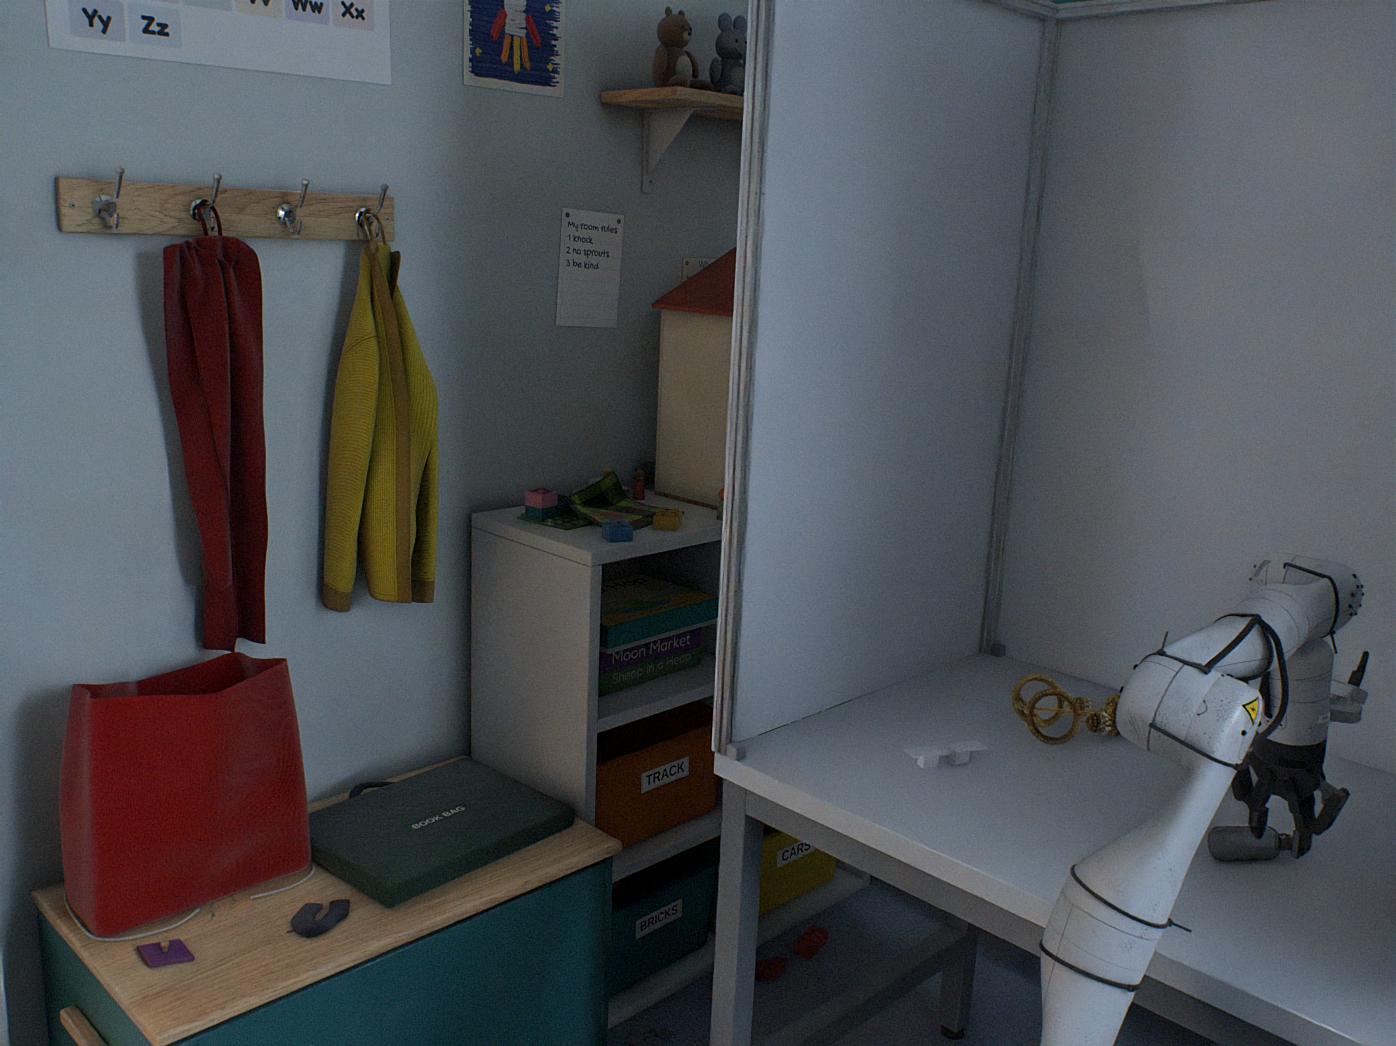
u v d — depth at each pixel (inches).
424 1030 68.64
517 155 83.22
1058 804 60.64
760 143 57.45
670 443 92.25
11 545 65.41
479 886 70.45
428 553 79.16
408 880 68.32
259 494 72.60
